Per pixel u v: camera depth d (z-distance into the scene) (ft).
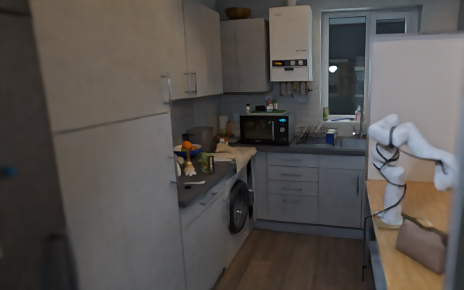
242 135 9.125
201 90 7.252
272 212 9.142
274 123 8.817
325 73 10.252
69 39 2.864
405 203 5.755
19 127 2.326
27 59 2.373
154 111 4.204
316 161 8.518
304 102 10.169
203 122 9.636
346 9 9.456
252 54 9.205
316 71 9.916
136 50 3.801
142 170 3.972
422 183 6.825
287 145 8.894
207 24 7.472
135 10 3.762
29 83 2.392
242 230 8.556
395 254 4.089
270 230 9.489
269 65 9.771
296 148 8.488
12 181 2.286
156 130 4.260
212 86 7.860
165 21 5.704
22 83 2.340
